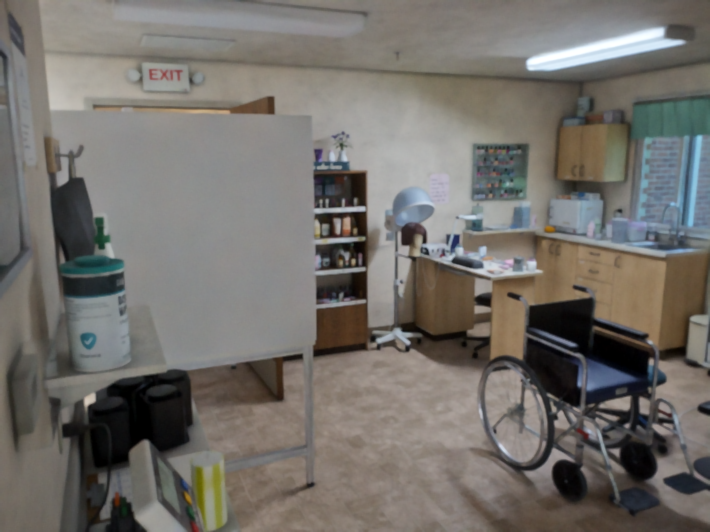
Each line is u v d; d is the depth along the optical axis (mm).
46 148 1465
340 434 3502
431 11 2968
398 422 3655
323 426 3607
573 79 5640
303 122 2586
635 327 4850
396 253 4982
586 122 5641
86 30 3354
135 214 2369
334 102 4848
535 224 5732
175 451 1609
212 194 2480
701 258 4681
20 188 942
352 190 5009
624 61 4582
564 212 5674
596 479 2997
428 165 5299
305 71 4708
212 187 2474
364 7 2880
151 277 2437
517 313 4517
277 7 2800
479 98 5387
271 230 2612
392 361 4747
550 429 2816
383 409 3845
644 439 2937
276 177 2579
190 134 2401
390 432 3523
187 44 3747
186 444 1648
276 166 2571
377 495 2867
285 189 2606
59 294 1519
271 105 3610
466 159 5446
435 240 5467
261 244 2605
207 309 2556
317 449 3323
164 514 856
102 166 2289
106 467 1528
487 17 3104
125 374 1127
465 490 2905
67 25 3226
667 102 4882
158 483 913
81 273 1069
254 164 2530
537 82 5609
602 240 5218
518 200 5764
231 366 4605
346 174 4985
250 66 4532
